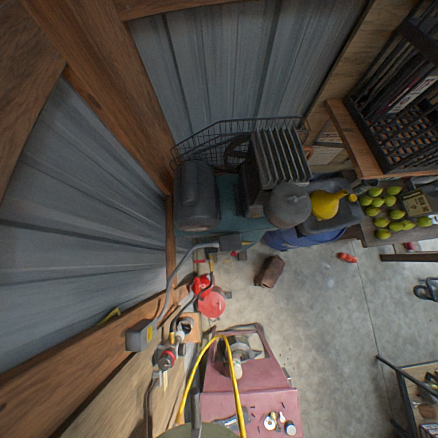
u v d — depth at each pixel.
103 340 0.290
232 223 0.589
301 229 0.836
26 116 0.185
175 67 0.421
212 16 0.307
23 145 0.183
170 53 0.386
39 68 0.200
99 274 0.353
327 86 0.435
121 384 0.294
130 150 0.525
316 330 1.402
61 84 0.275
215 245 0.531
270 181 0.328
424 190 0.734
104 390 0.249
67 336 0.247
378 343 1.304
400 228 0.770
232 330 1.475
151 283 0.629
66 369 0.206
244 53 0.386
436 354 1.215
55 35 0.222
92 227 0.362
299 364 1.326
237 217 0.594
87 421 0.205
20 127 0.179
